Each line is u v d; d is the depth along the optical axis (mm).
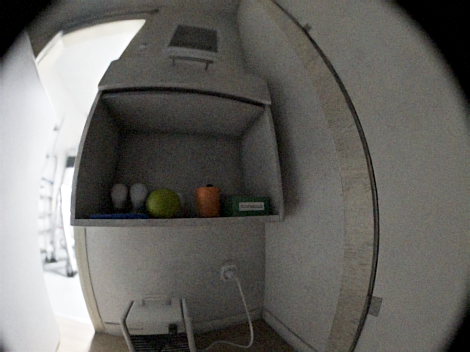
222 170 551
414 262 104
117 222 247
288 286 432
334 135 259
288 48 329
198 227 513
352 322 185
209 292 502
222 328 489
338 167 273
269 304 526
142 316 276
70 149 1453
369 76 139
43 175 1028
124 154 443
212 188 337
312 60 251
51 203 1195
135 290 421
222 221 313
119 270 412
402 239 134
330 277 284
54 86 762
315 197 347
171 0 488
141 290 428
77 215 224
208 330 471
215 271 517
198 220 298
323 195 322
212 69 322
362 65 141
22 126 121
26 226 190
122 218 260
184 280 480
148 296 333
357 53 136
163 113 382
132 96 283
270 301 522
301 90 338
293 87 367
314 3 136
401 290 115
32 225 222
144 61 262
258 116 425
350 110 205
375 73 124
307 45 242
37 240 243
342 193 268
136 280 427
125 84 250
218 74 326
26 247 179
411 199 120
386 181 167
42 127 214
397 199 147
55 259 867
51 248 1146
